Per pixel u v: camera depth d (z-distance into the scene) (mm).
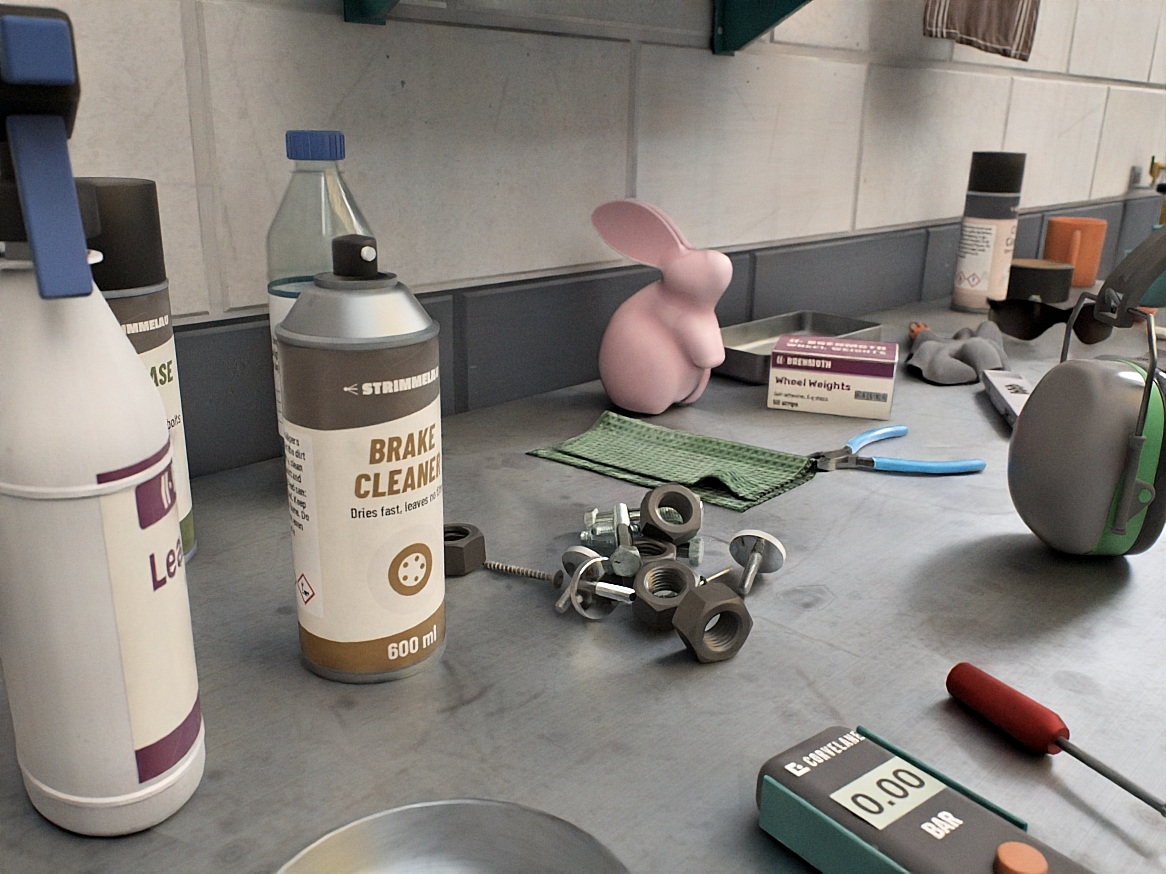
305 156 573
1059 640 478
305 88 659
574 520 606
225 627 473
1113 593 527
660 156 924
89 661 313
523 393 870
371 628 421
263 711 408
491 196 793
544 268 853
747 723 408
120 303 477
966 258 1279
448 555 524
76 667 313
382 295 393
